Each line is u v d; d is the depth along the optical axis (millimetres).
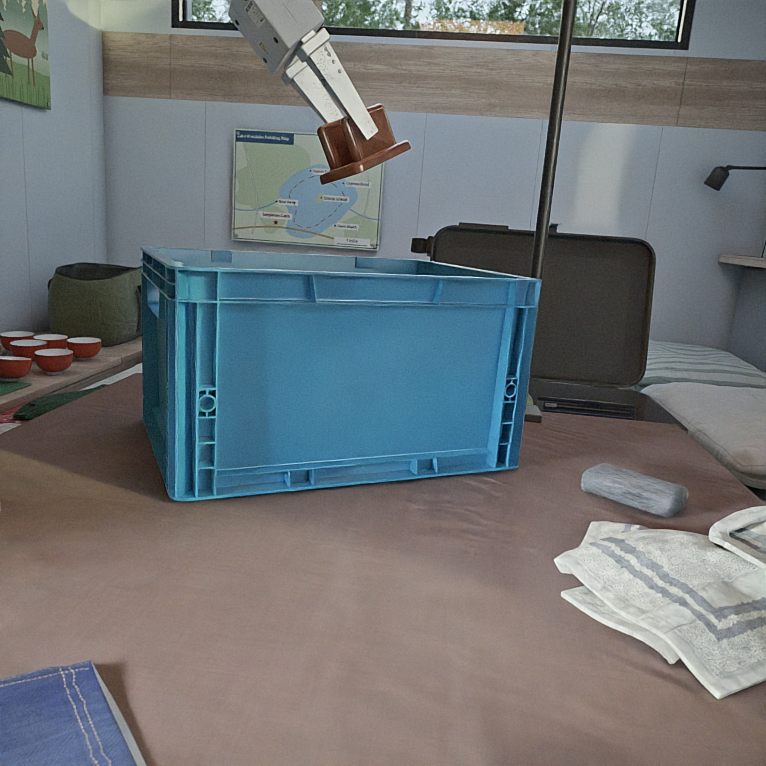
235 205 2532
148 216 2600
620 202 2388
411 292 695
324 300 659
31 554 537
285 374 665
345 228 2502
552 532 643
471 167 2422
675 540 542
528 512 685
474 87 2362
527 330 761
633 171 2361
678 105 2299
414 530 627
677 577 506
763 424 1324
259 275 627
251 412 661
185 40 2442
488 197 2437
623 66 2292
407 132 2421
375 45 2370
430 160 2433
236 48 2427
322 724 378
